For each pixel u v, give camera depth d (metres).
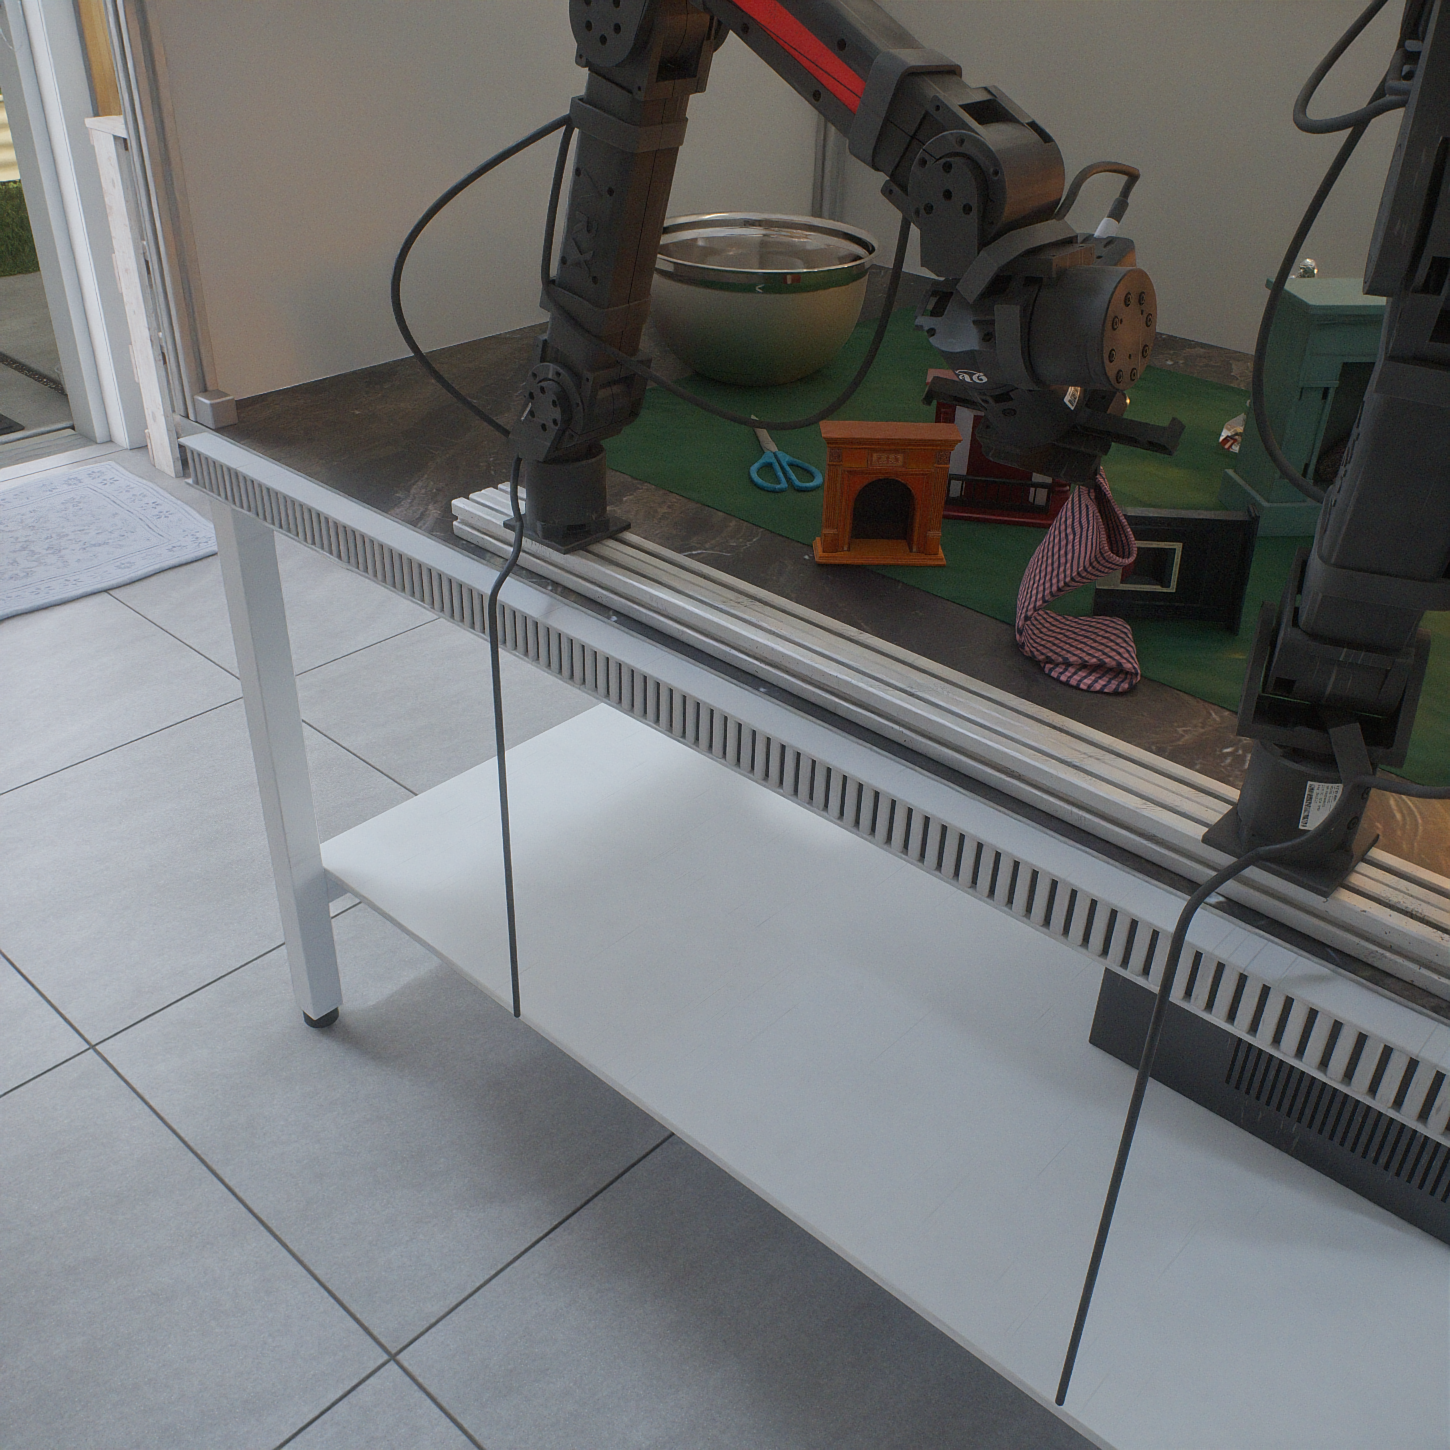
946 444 1.074
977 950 1.562
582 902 1.611
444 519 1.171
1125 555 0.922
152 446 3.238
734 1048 1.422
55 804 2.135
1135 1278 1.206
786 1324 1.421
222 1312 1.412
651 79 0.842
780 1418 1.335
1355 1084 0.712
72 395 3.379
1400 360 0.531
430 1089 1.673
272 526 1.253
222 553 1.430
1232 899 0.771
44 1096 1.645
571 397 0.986
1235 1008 0.748
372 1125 1.623
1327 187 0.714
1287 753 0.723
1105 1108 1.369
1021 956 1.555
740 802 1.790
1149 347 0.752
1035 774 0.830
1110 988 1.397
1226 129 1.566
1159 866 0.796
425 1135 1.613
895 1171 1.296
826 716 0.923
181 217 1.260
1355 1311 1.185
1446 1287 1.208
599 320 0.947
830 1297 1.449
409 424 1.357
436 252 1.512
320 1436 1.306
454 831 1.718
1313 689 0.713
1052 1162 1.311
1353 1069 0.713
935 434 1.077
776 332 1.396
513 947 1.179
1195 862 0.780
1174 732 0.920
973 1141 1.329
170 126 1.223
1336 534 0.628
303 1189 1.544
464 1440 1.307
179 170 1.243
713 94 1.728
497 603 1.064
